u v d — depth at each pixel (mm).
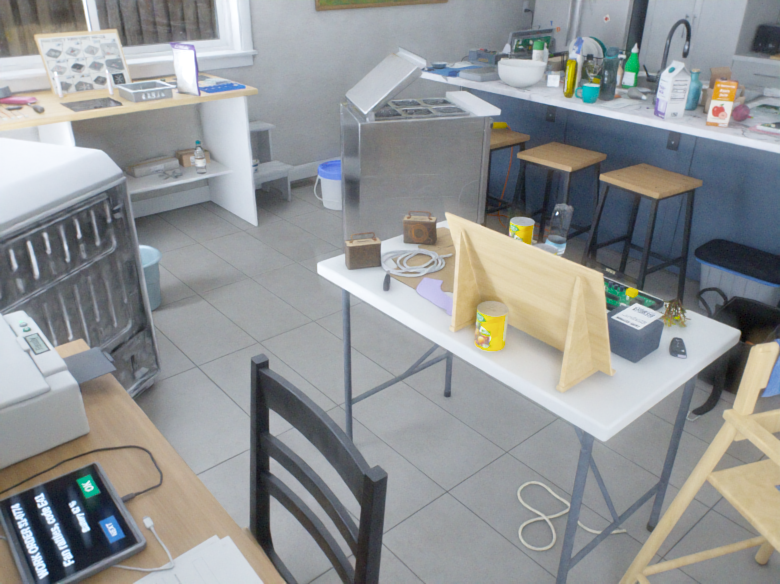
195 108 4395
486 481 2275
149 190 4393
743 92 3106
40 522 1100
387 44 5228
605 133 3805
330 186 4474
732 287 3186
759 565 1978
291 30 4644
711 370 2760
